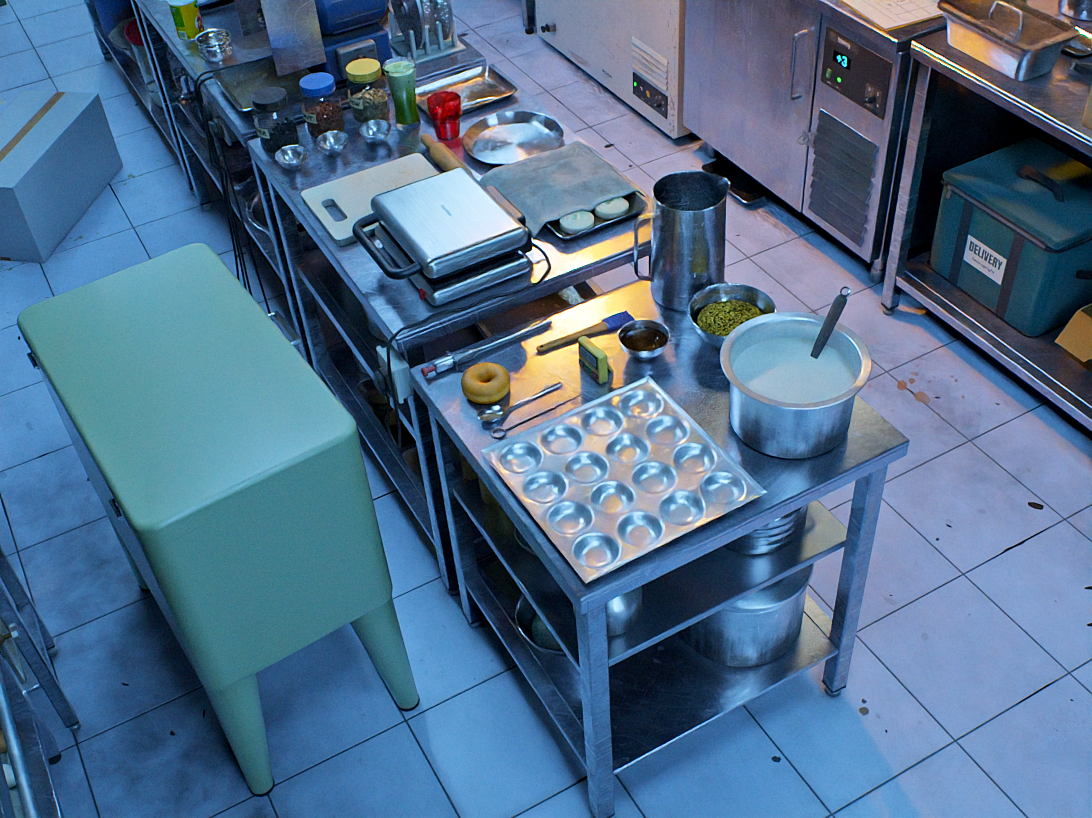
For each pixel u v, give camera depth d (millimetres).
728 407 2242
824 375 2132
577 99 4723
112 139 4476
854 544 2345
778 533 2329
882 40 3174
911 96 3288
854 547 2349
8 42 5406
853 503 2291
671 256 2373
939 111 3382
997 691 2688
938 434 3278
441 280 2405
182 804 2607
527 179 2681
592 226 2587
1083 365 3199
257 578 2221
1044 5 3178
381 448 3140
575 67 4914
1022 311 3274
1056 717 2632
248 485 2080
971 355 3502
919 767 2566
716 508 2042
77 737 2747
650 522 2040
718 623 2462
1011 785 2523
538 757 2638
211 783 2640
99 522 3229
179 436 2170
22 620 2515
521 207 2637
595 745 2283
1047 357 3238
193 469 2106
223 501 2067
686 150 4403
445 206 2479
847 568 2405
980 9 2973
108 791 2642
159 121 4470
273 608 2290
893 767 2569
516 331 2441
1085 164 3618
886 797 2521
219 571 2156
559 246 2559
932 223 3670
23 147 4106
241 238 4166
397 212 2474
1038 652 2756
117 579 3080
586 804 2551
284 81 3165
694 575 2341
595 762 2325
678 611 2281
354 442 2173
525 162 2753
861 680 2730
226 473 2094
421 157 2819
